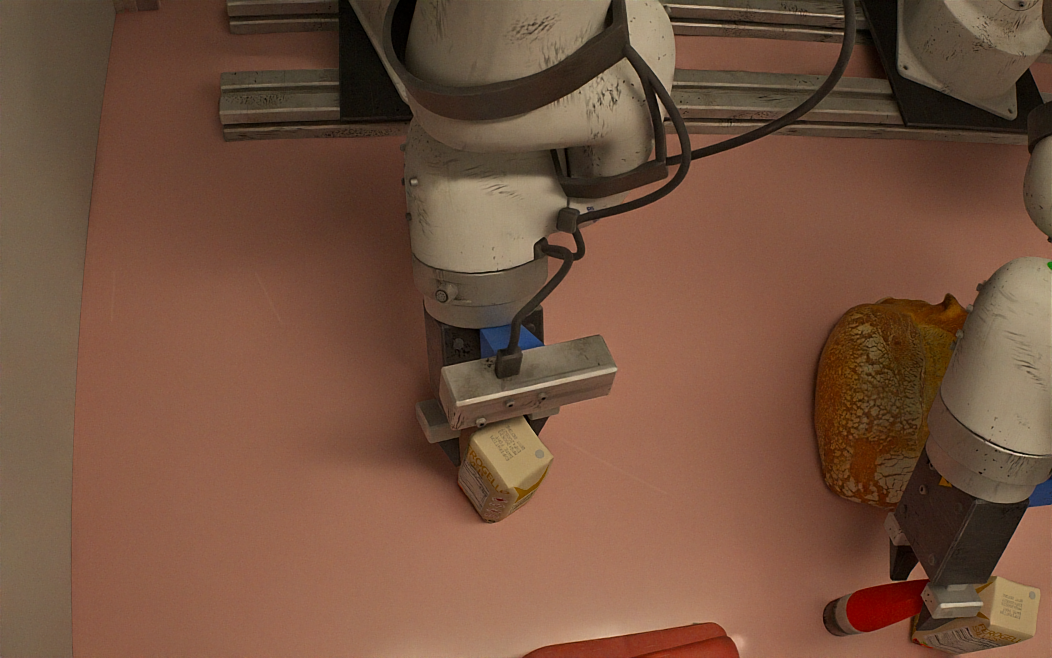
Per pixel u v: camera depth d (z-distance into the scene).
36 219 0.546
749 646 0.633
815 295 0.753
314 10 0.745
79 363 0.628
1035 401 0.428
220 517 0.606
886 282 0.771
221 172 0.705
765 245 0.763
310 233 0.698
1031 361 0.423
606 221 0.746
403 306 0.688
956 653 0.631
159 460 0.613
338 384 0.657
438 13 0.358
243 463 0.623
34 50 0.535
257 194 0.703
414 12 0.392
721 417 0.697
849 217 0.790
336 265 0.692
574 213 0.495
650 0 0.410
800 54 0.855
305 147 0.726
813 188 0.795
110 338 0.640
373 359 0.668
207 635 0.575
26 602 0.481
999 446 0.448
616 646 0.582
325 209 0.708
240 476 0.620
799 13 0.823
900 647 0.649
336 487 0.628
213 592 0.587
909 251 0.788
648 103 0.410
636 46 0.401
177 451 0.618
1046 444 0.441
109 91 0.717
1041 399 0.426
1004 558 0.691
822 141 0.818
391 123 0.729
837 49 0.867
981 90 0.793
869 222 0.792
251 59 0.751
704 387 0.704
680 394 0.698
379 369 0.666
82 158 0.654
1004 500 0.465
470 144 0.420
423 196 0.487
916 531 0.520
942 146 0.844
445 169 0.473
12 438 0.487
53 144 0.582
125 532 0.590
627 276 0.729
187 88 0.730
